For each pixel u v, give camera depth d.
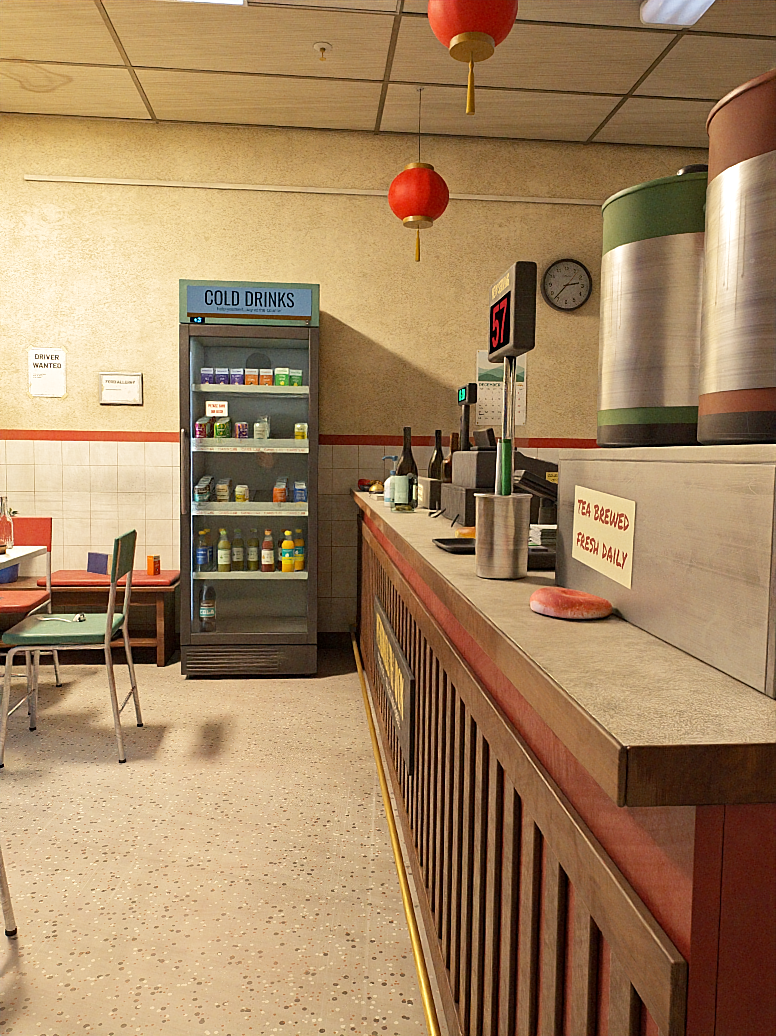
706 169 1.012
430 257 4.642
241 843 2.355
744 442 0.722
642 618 0.880
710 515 0.730
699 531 0.751
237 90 4.038
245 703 3.681
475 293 4.681
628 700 0.622
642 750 0.519
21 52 3.682
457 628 1.426
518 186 4.659
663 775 0.522
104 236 4.467
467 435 2.436
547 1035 0.833
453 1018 1.371
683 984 0.540
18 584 4.254
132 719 3.438
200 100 4.159
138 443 4.565
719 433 0.743
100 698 3.726
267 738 3.230
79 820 2.488
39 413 4.503
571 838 0.751
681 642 0.786
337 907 2.028
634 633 0.863
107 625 2.935
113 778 2.812
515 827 0.984
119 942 1.870
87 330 4.495
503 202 4.658
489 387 4.725
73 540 4.570
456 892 1.371
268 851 2.309
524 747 0.937
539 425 4.772
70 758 2.991
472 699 1.225
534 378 4.749
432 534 1.941
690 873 0.539
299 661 4.081
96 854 2.279
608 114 4.260
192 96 4.114
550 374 4.756
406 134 4.551
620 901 0.630
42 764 2.930
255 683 4.005
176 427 4.578
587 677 0.687
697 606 0.753
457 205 4.635
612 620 0.932
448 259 4.652
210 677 4.102
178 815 2.531
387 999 1.686
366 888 2.119
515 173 4.652
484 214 4.653
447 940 1.472
